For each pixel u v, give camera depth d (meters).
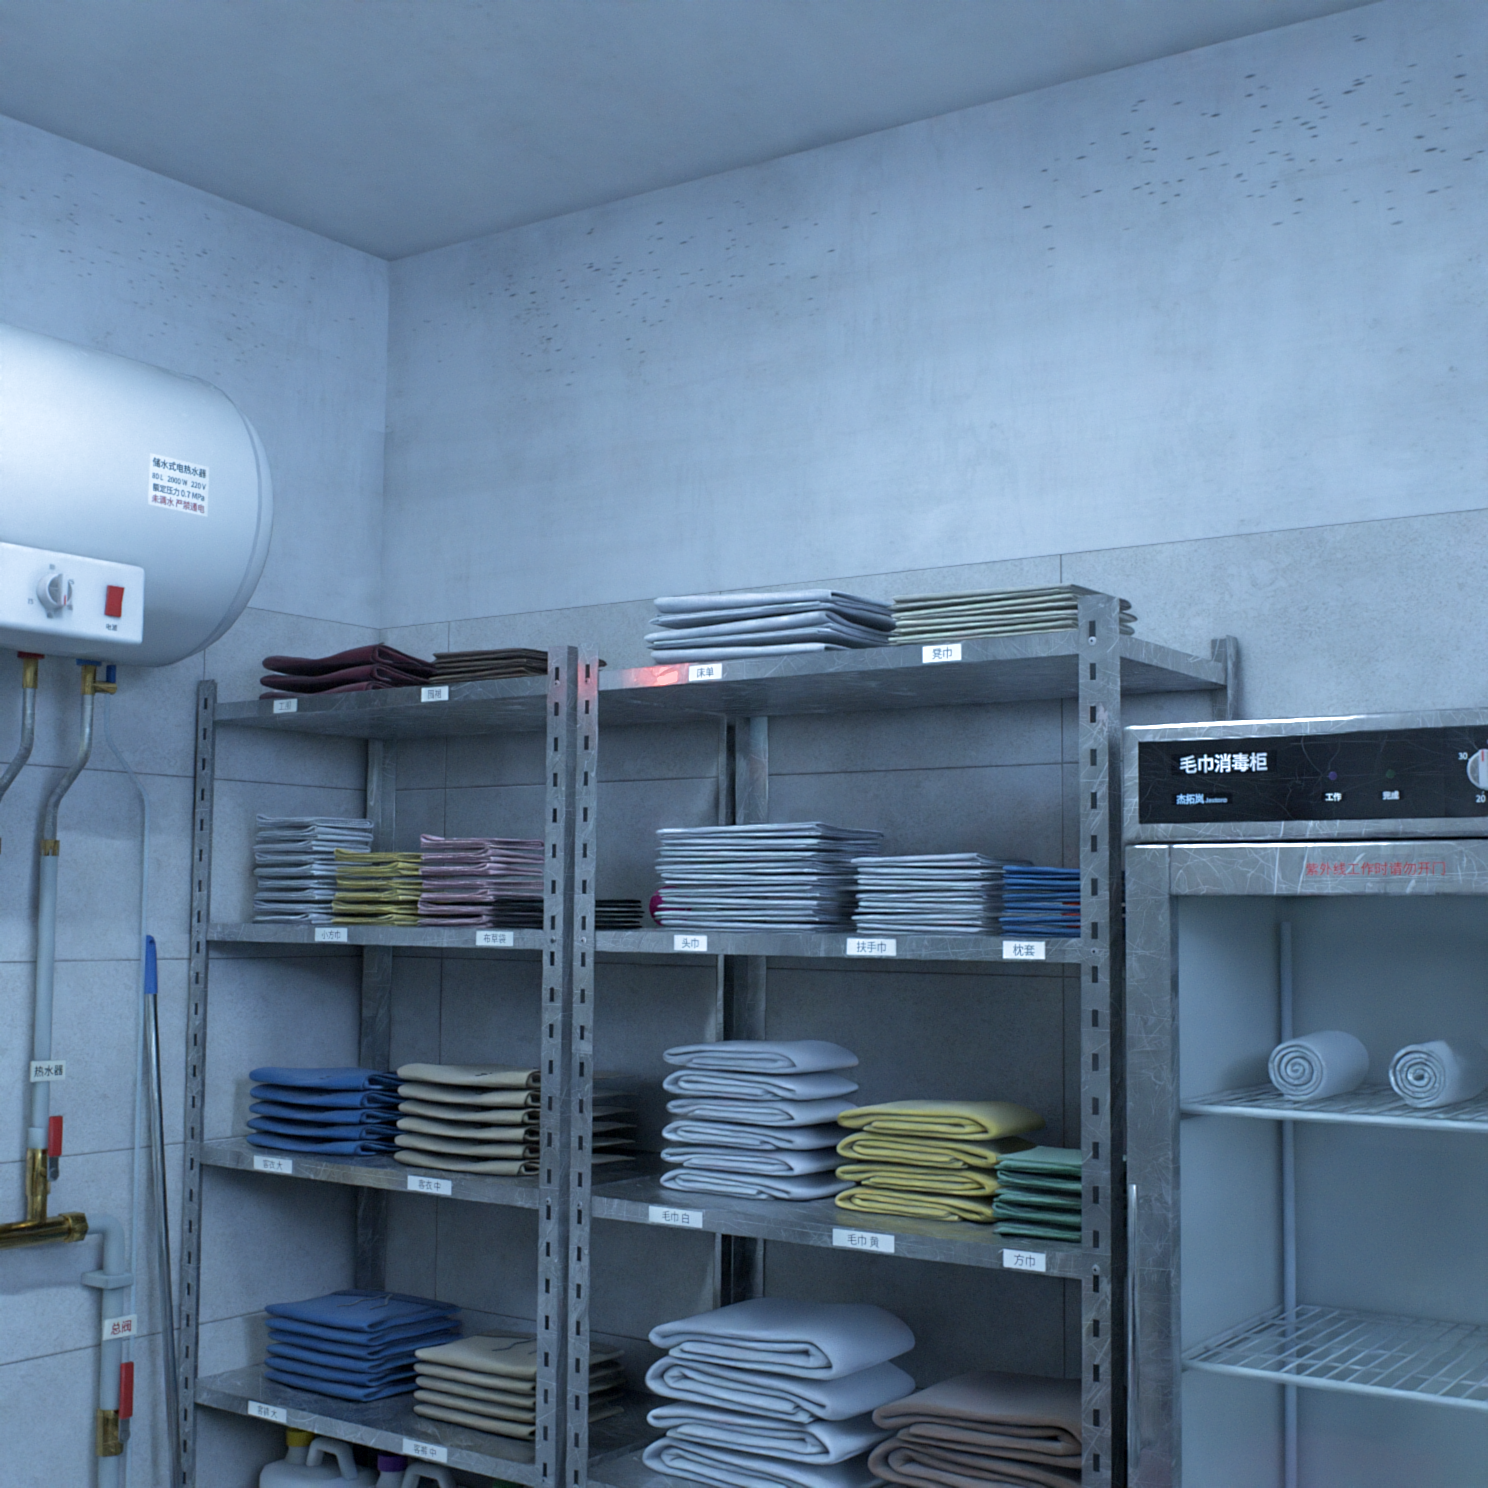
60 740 2.934
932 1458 2.350
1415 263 2.445
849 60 2.698
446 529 3.423
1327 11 2.526
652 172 3.121
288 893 3.081
